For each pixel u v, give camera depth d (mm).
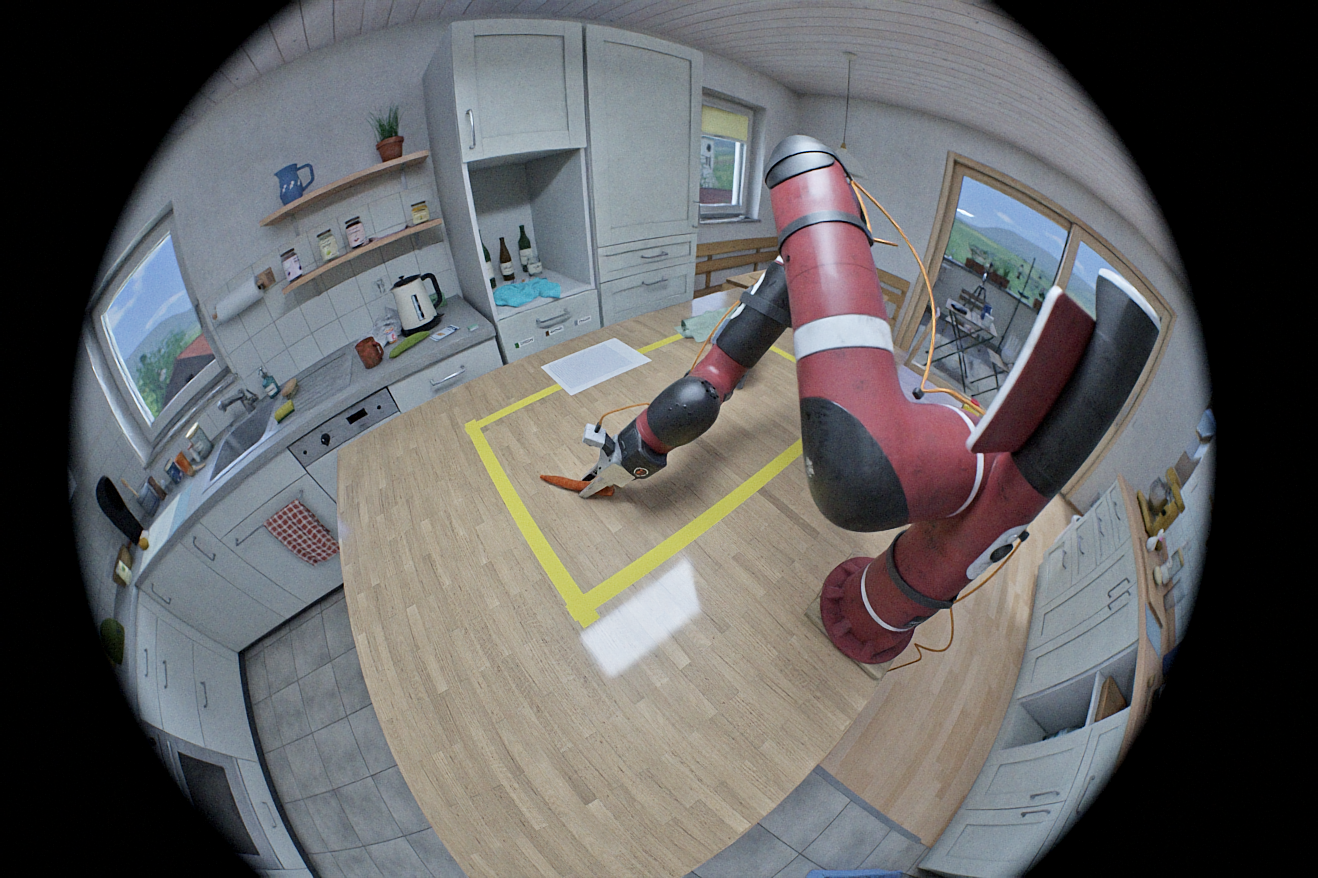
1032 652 707
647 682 440
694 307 1370
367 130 641
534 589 547
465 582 549
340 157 644
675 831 269
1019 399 150
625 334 1188
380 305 1182
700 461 753
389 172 836
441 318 1201
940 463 236
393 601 506
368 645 436
